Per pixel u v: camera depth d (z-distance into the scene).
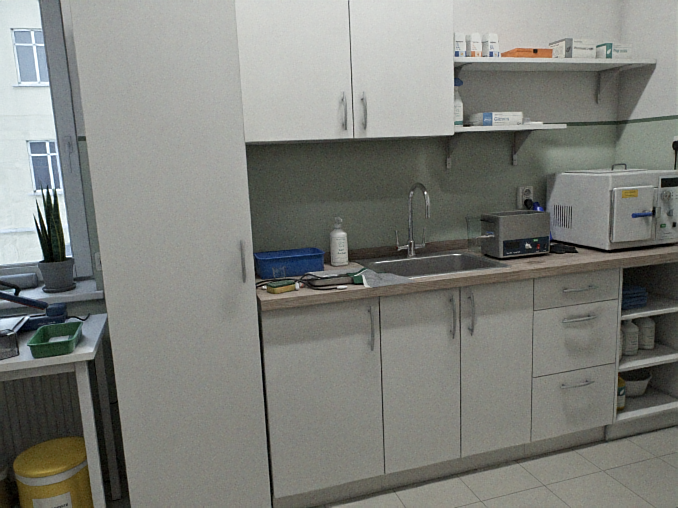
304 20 2.105
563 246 2.665
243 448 2.008
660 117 2.731
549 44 2.705
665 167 2.731
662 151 2.739
